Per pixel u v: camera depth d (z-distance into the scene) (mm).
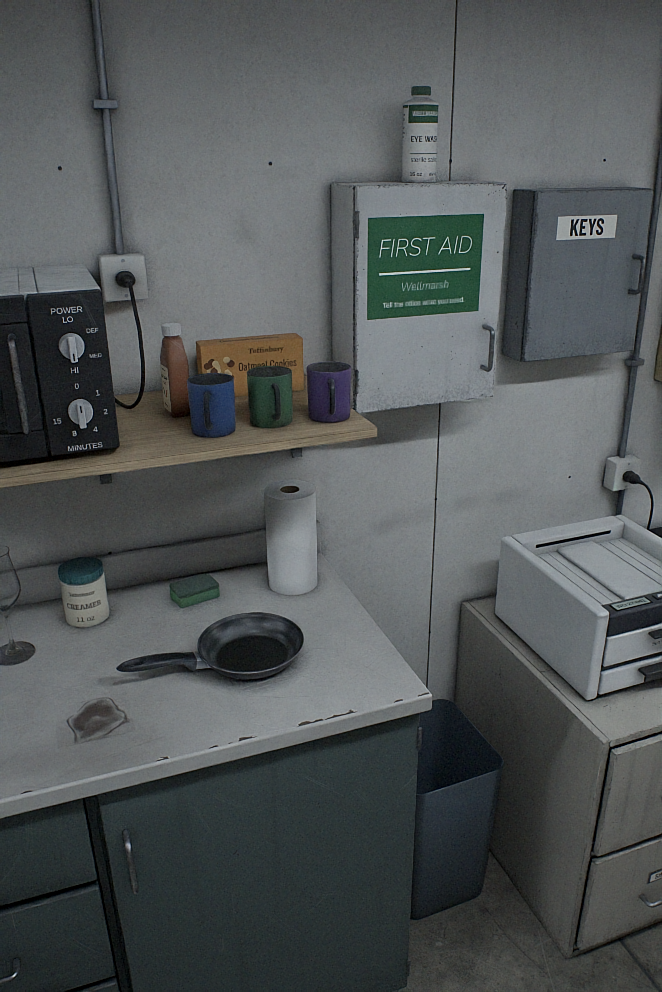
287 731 1353
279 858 1485
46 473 1266
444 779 2254
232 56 1496
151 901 1414
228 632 1603
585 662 1761
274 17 1496
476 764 2077
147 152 1508
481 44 1650
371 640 1599
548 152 1794
